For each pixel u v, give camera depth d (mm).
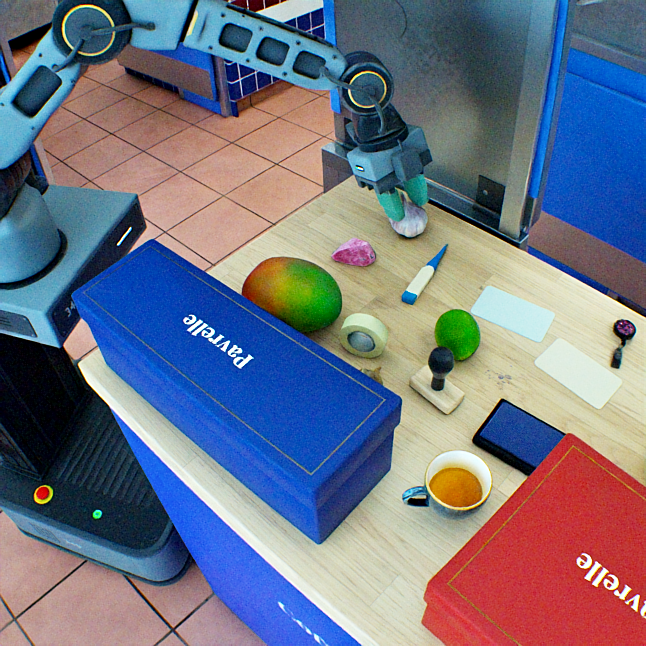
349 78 711
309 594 570
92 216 1013
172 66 2955
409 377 720
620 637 401
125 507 1300
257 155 2691
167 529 1263
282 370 578
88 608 1384
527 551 458
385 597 547
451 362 643
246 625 1353
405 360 737
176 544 1306
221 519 711
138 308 644
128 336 617
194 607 1386
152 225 2391
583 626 411
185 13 644
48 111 725
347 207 945
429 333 764
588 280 1977
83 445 1413
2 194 797
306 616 716
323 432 529
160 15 645
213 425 565
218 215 2406
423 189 838
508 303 790
